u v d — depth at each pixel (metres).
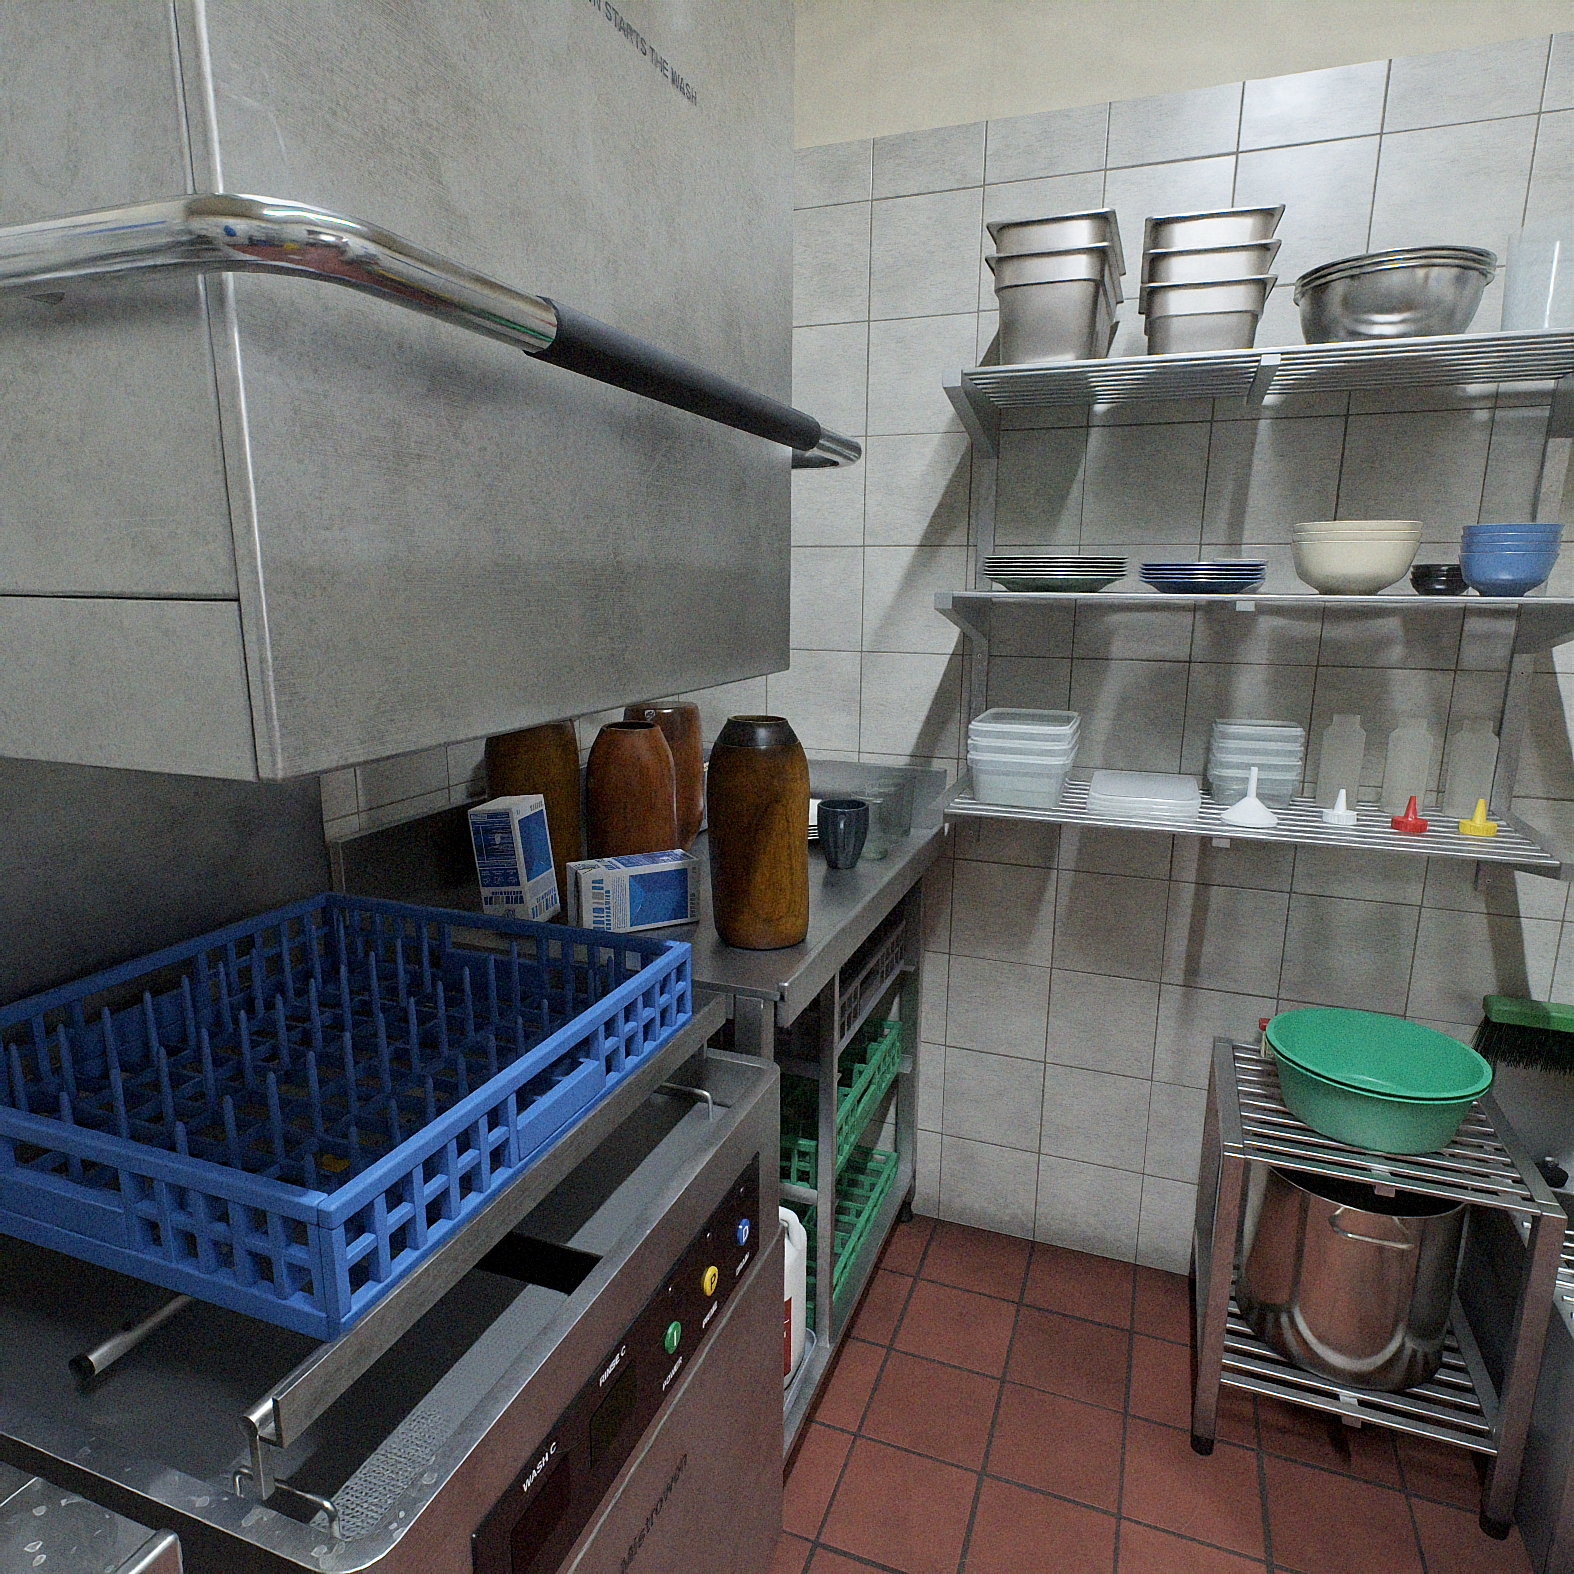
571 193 0.630
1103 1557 1.428
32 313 0.454
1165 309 1.416
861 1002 1.752
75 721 0.497
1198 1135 1.942
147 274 0.386
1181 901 1.868
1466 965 1.723
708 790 1.320
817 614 2.007
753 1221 1.084
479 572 0.577
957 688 1.937
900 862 1.711
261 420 0.434
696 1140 1.101
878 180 1.809
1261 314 1.409
